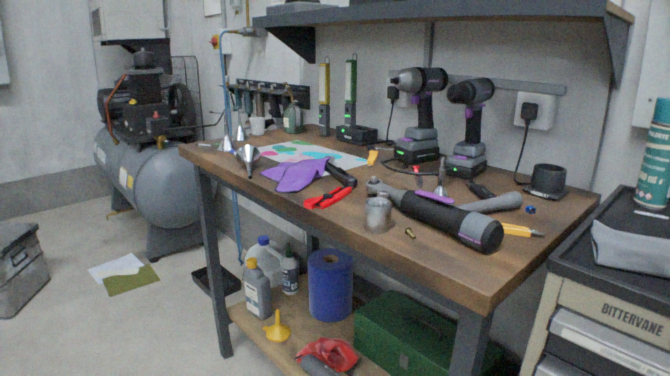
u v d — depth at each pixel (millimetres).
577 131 874
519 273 553
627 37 739
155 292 1974
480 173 984
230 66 2059
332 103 1511
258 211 2174
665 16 658
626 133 792
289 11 1174
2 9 2399
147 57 2151
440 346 1110
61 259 2246
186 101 2289
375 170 1004
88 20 2815
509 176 965
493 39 978
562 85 867
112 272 2135
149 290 1988
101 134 2731
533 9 643
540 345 539
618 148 811
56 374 1400
